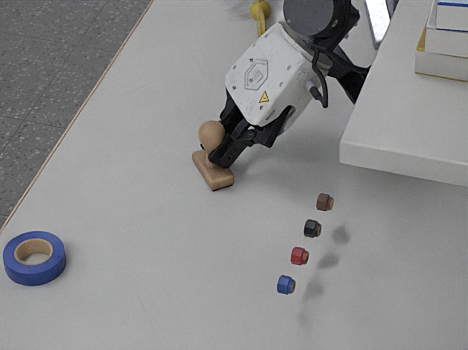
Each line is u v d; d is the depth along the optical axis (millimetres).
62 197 1620
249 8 1906
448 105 1048
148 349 1437
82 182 1640
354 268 1518
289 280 1437
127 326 1462
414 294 1485
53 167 1662
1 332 1461
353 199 1603
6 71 3257
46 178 1647
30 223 1588
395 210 1587
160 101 1754
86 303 1489
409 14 1141
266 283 1504
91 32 3369
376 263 1523
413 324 1452
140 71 1803
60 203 1612
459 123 1031
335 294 1489
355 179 1629
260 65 1578
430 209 1586
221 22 1882
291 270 1518
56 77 3234
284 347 1433
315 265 1523
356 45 1833
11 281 1518
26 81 3225
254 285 1502
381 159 1019
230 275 1515
